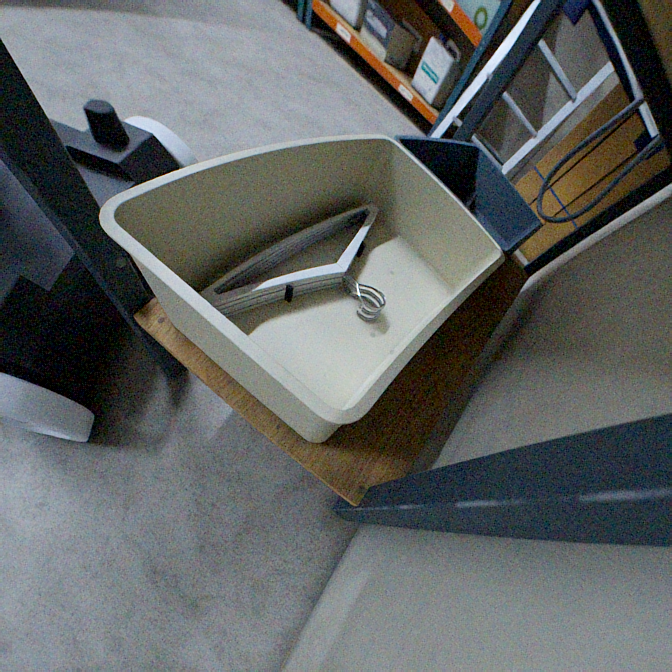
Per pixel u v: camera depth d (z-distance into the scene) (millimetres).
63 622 189
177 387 339
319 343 320
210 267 204
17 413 104
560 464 108
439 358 448
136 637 269
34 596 163
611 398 194
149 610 293
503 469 141
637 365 184
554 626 134
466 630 183
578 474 97
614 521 88
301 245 284
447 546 267
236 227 190
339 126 494
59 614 186
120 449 276
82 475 230
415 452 409
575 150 359
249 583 414
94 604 229
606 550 134
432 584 248
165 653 298
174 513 339
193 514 361
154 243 120
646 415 154
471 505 148
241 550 411
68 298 124
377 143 228
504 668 140
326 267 288
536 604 152
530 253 1093
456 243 378
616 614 109
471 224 335
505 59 206
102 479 254
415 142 273
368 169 272
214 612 368
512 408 330
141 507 301
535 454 126
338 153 203
